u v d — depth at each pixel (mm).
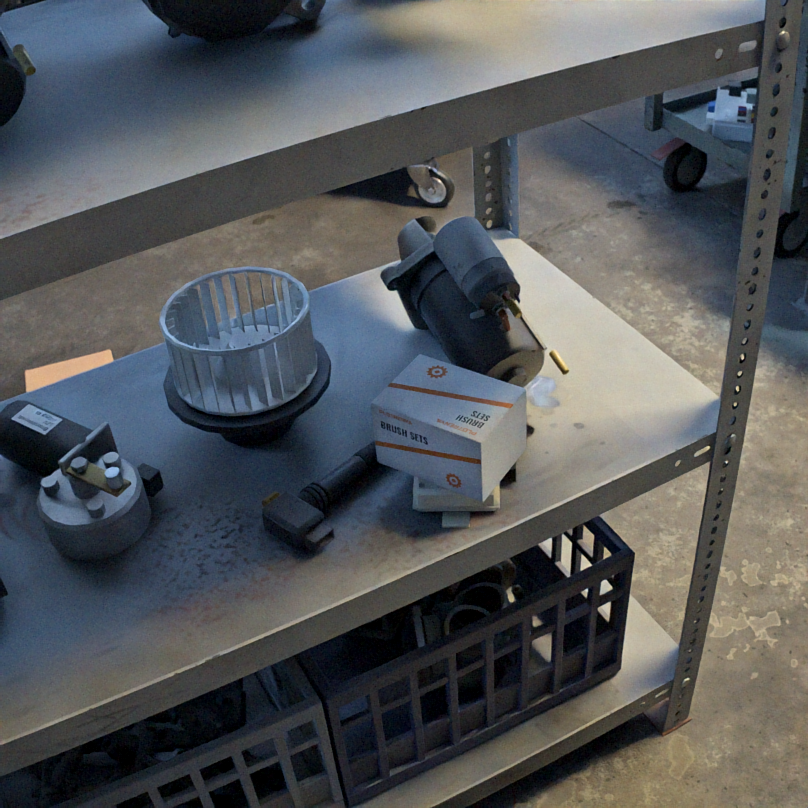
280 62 757
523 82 703
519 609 1110
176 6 739
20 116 727
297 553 948
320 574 927
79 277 2342
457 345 1060
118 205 615
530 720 1253
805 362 1927
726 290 2122
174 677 853
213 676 875
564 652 1315
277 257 2337
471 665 1131
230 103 706
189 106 709
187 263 2348
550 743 1225
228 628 887
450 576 951
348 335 1197
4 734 810
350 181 682
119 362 1190
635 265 2214
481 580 1337
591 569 1144
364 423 1079
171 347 981
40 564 956
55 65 801
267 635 878
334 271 2276
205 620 895
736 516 1645
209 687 880
